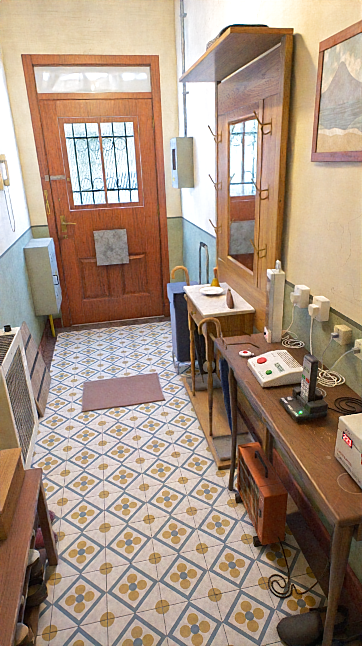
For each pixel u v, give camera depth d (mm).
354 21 1152
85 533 1790
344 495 919
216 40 1593
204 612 1460
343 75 1205
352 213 1256
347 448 965
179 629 1410
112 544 1734
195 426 2479
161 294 4164
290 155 1612
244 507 1891
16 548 1197
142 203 3805
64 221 3720
